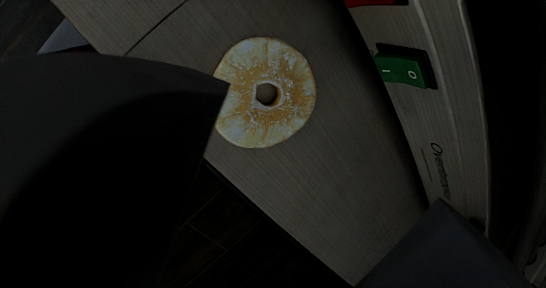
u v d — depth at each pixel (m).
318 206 0.264
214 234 1.411
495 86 0.172
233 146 0.205
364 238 0.318
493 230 0.301
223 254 1.487
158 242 0.061
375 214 0.308
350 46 0.212
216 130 0.195
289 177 0.237
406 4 0.130
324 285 2.009
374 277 0.076
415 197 0.333
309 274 1.870
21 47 0.750
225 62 0.173
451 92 0.151
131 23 0.146
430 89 0.170
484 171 0.173
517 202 0.316
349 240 0.307
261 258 1.614
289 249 1.680
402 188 0.312
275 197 0.239
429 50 0.144
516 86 0.190
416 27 0.139
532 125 0.242
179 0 0.152
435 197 0.289
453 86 0.145
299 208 0.255
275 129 0.205
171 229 0.064
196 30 0.164
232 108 0.185
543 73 0.119
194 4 0.157
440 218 0.056
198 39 0.166
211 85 0.054
